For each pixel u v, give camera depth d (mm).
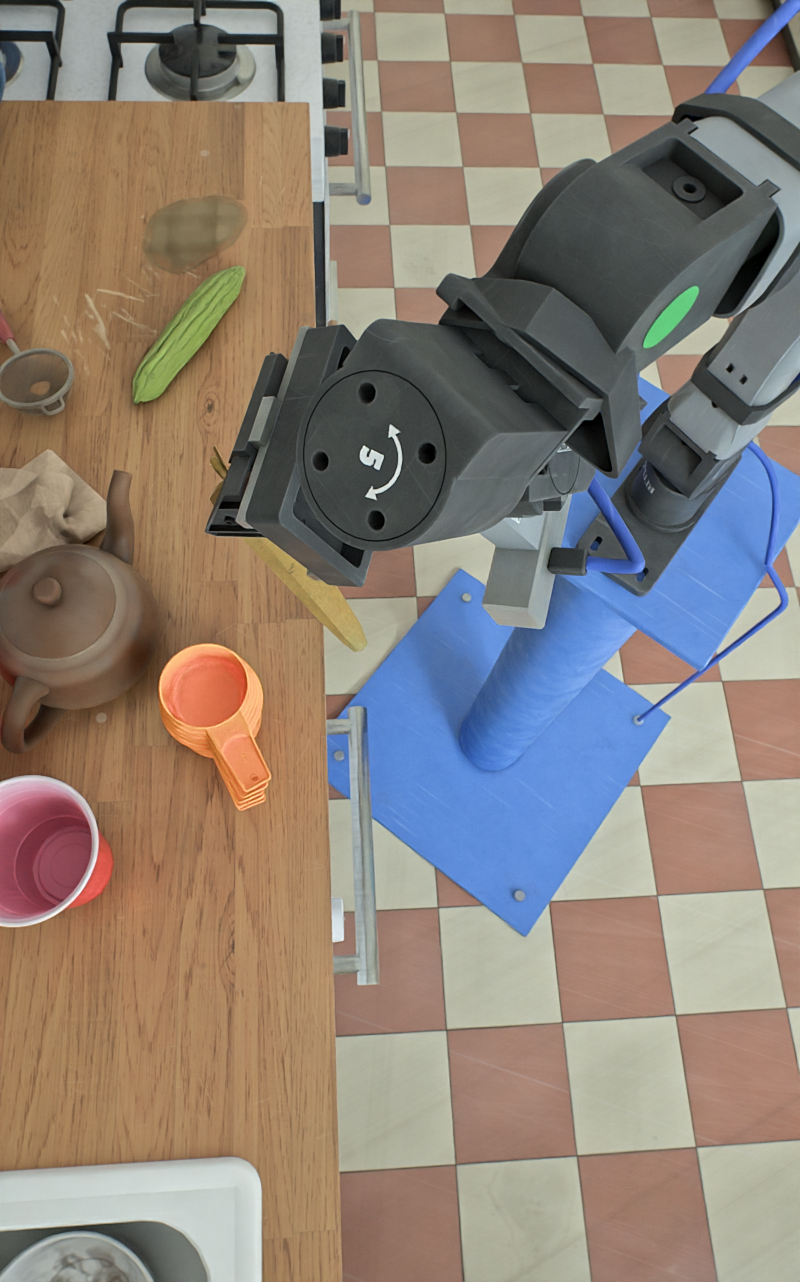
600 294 283
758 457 732
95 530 762
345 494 279
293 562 463
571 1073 1441
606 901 1547
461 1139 1397
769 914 1551
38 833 659
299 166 957
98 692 658
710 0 2502
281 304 884
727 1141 1413
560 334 286
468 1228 1351
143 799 693
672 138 295
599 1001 1484
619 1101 1428
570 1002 1481
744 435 606
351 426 273
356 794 906
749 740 1671
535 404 294
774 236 333
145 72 1070
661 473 684
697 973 1509
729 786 1636
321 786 703
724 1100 1436
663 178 298
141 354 852
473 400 259
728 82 320
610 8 2467
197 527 785
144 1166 596
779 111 310
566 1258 1342
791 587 1801
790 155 295
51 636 627
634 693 1682
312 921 664
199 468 807
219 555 775
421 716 1645
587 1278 1334
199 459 811
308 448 284
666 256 273
